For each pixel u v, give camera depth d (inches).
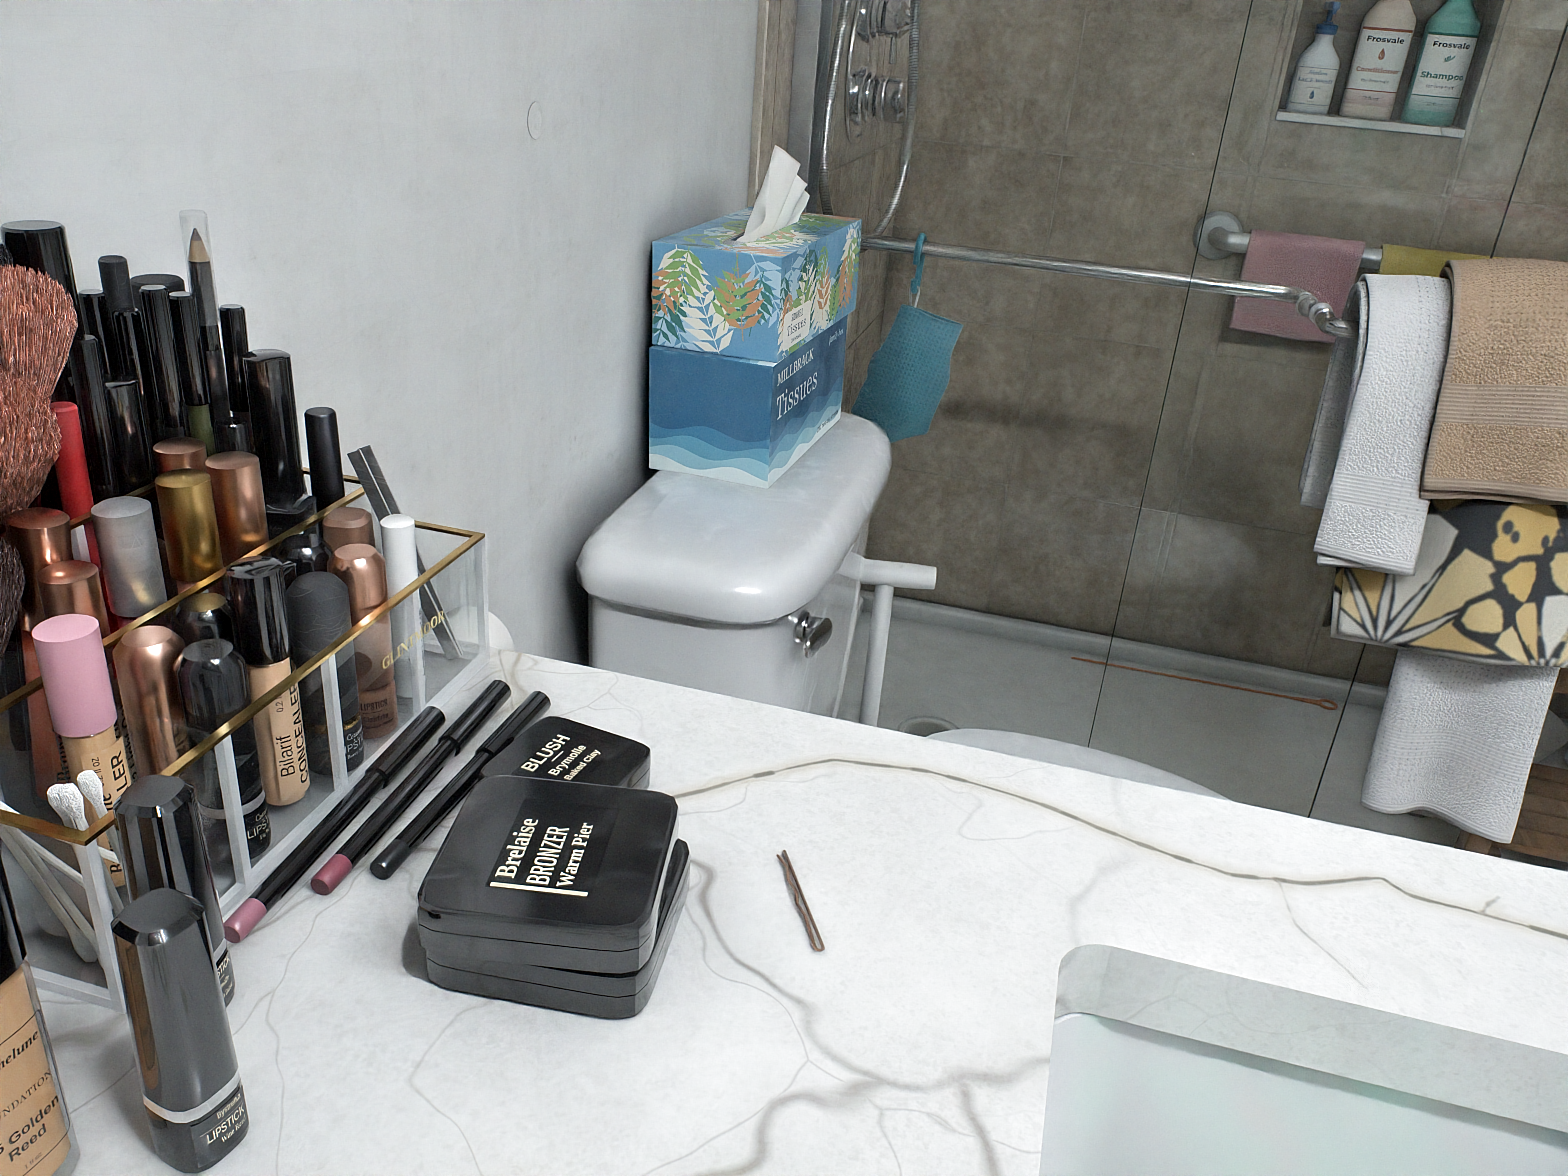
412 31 26.37
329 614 16.03
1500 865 17.51
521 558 36.74
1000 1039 13.85
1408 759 54.35
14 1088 10.63
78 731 13.51
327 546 17.28
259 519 17.20
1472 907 16.61
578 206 36.13
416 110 27.06
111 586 15.23
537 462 36.61
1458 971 15.44
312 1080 12.65
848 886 16.04
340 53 24.15
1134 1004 15.67
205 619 15.15
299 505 18.29
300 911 14.87
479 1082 12.78
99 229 19.18
